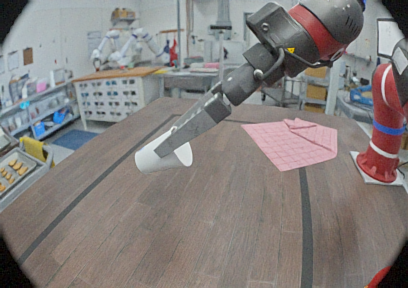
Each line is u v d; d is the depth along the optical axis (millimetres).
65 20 2670
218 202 486
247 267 319
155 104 1220
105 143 769
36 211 396
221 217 441
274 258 330
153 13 4775
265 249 353
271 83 257
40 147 686
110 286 265
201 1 4301
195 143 761
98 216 425
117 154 692
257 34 262
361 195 450
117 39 3009
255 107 1143
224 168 616
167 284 287
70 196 476
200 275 308
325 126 905
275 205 465
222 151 707
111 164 633
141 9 4793
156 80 2861
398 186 443
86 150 717
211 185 545
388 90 354
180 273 311
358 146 712
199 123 254
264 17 210
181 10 4552
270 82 254
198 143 761
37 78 2396
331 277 260
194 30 4734
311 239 357
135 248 356
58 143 2664
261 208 460
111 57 2422
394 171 476
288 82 4627
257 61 239
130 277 292
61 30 2676
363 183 496
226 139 787
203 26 4620
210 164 637
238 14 4225
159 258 339
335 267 278
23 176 563
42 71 2558
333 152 660
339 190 486
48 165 658
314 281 264
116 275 290
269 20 211
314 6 185
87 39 3409
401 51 133
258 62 239
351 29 182
